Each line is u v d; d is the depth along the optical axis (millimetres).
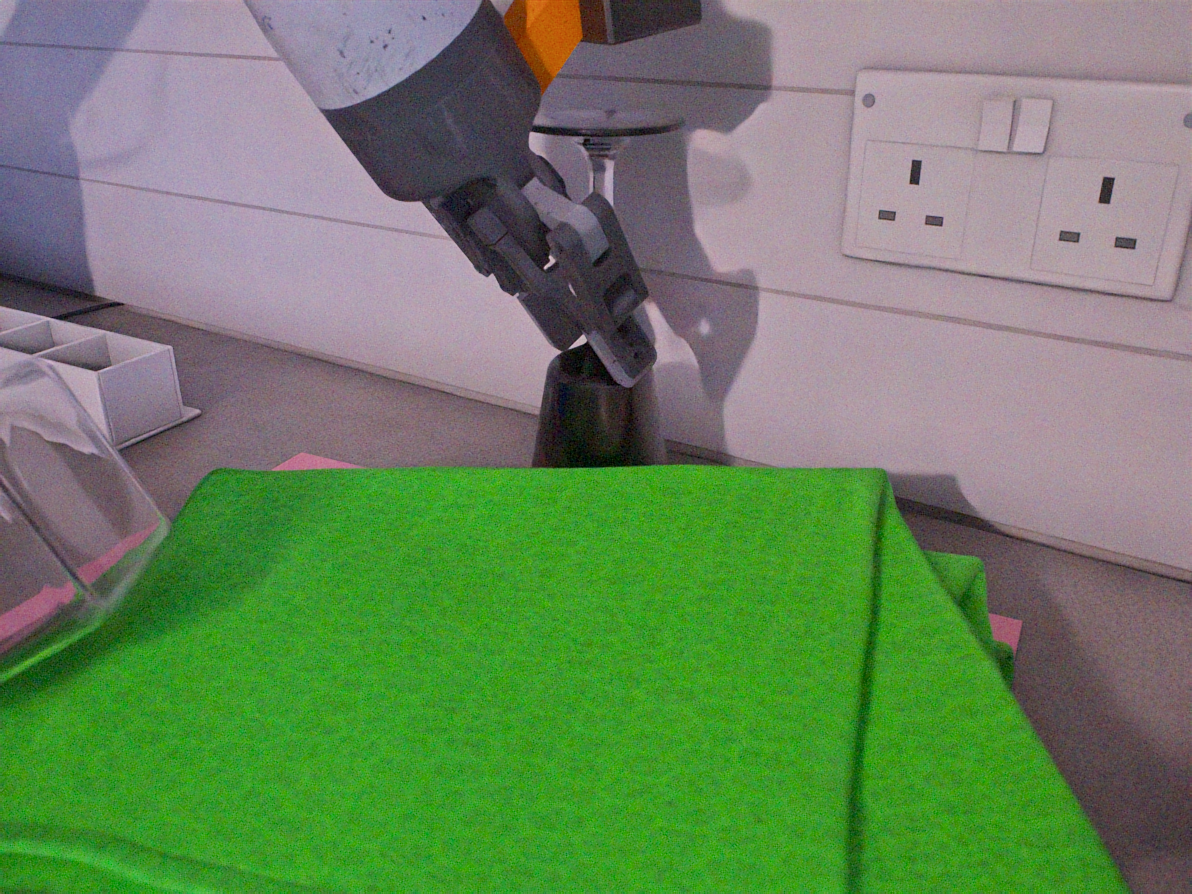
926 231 483
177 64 734
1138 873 326
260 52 686
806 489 365
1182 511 474
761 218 535
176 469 591
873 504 349
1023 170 452
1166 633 442
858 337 530
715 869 222
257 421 653
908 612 312
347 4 339
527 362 655
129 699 289
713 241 555
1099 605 461
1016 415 500
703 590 316
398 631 307
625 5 396
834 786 240
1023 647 433
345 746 263
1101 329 466
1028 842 234
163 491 566
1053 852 230
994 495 520
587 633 304
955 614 307
